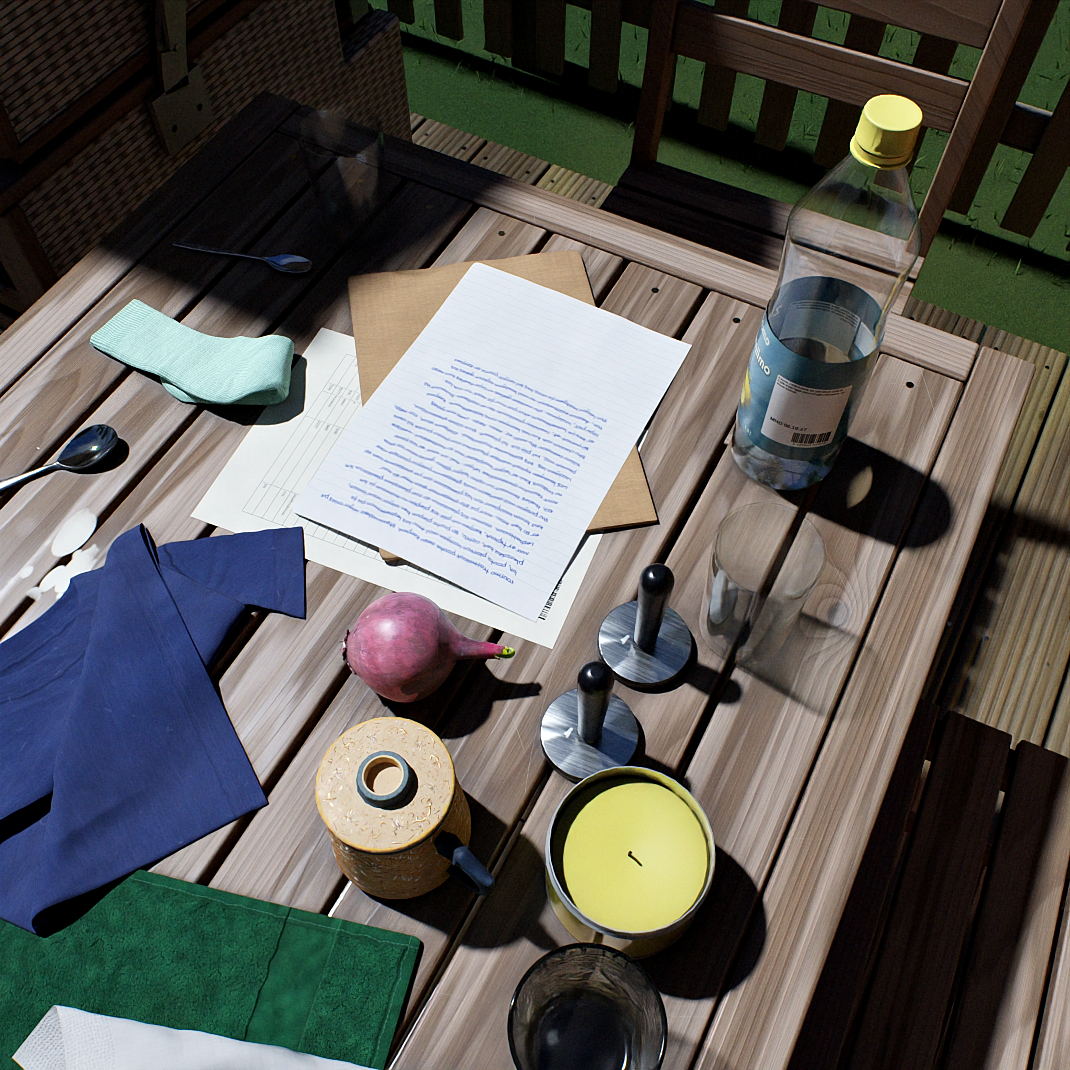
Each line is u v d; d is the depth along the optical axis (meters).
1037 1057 0.871
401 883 0.620
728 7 1.917
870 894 0.935
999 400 0.868
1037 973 0.899
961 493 0.818
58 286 0.934
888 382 0.878
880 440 0.845
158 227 0.975
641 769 0.627
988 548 1.652
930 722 1.022
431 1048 0.607
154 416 0.855
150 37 1.266
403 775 0.584
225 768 0.694
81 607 0.757
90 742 0.686
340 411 0.858
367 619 0.684
